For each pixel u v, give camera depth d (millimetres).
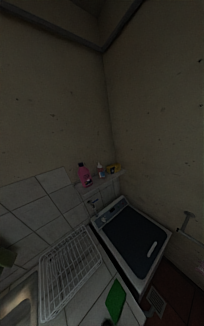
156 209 755
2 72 340
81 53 473
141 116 516
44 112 450
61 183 604
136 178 779
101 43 510
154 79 401
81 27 443
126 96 532
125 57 450
